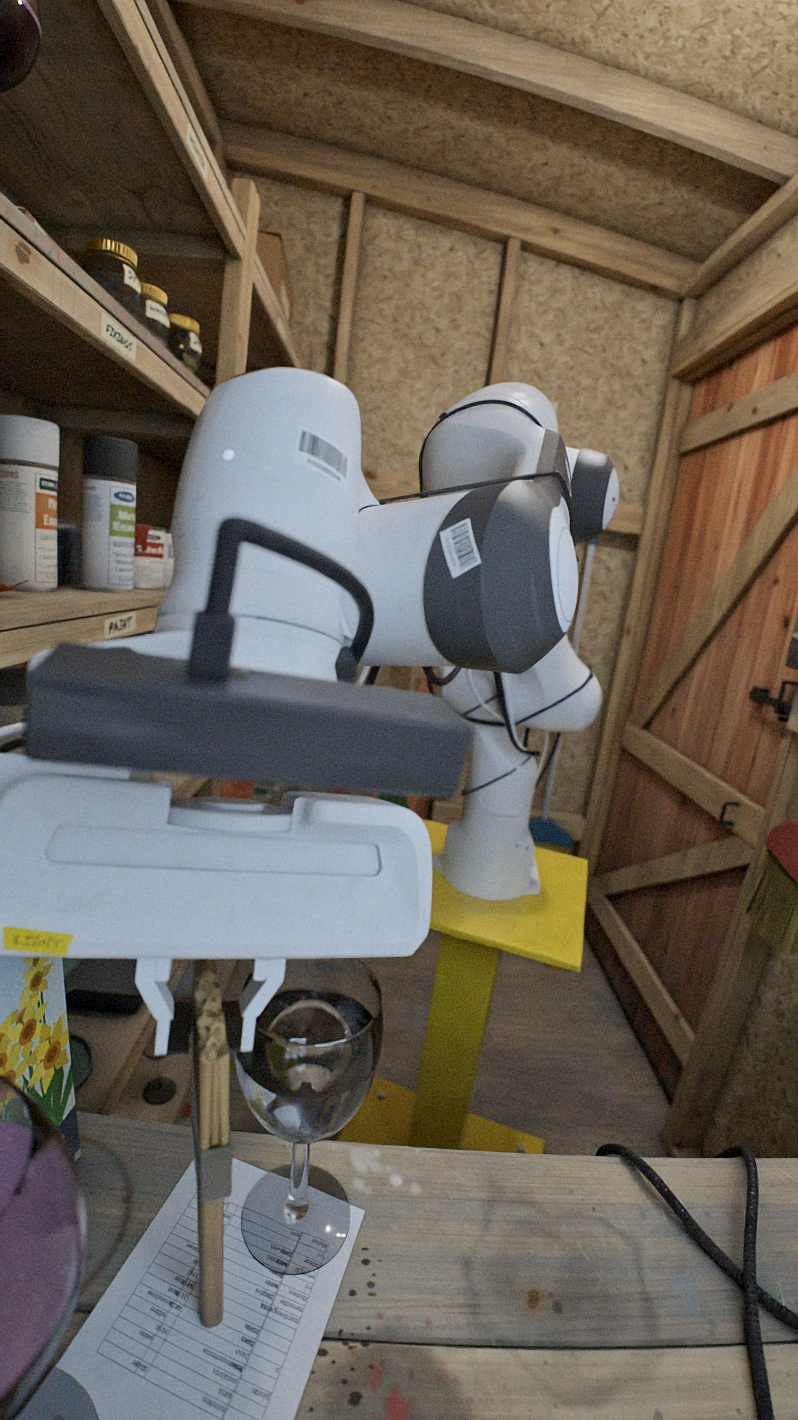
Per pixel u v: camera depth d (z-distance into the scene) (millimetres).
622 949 1776
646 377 1815
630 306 1762
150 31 532
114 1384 254
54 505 666
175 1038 240
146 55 538
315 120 1515
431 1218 361
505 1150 1248
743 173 1303
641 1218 372
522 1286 325
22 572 652
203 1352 274
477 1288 322
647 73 1110
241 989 1667
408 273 1733
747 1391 276
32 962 303
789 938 908
